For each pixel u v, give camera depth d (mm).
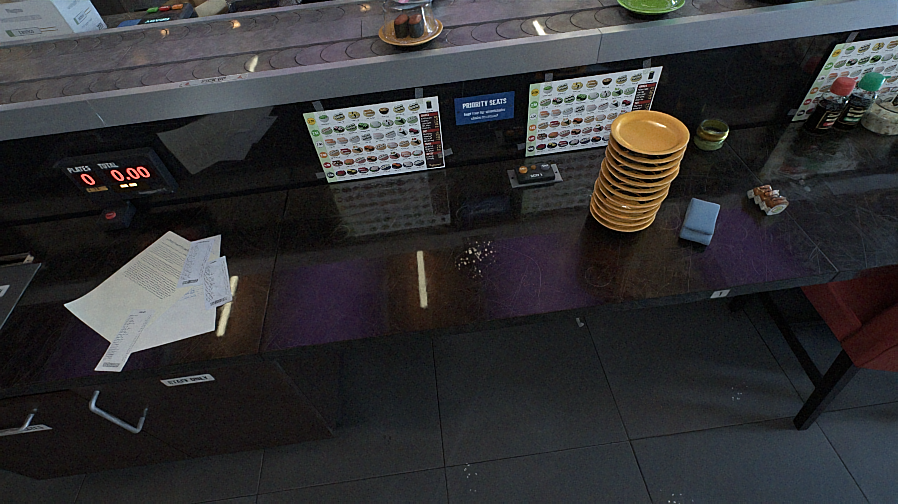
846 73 1155
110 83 1019
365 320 937
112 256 1115
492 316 920
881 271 945
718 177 1136
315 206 1179
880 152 1151
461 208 1133
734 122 1248
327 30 1109
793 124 1252
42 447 1194
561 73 1073
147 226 1177
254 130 1094
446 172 1229
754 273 940
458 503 1345
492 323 923
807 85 1182
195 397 1074
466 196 1160
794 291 1731
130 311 997
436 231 1087
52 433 1135
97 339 956
